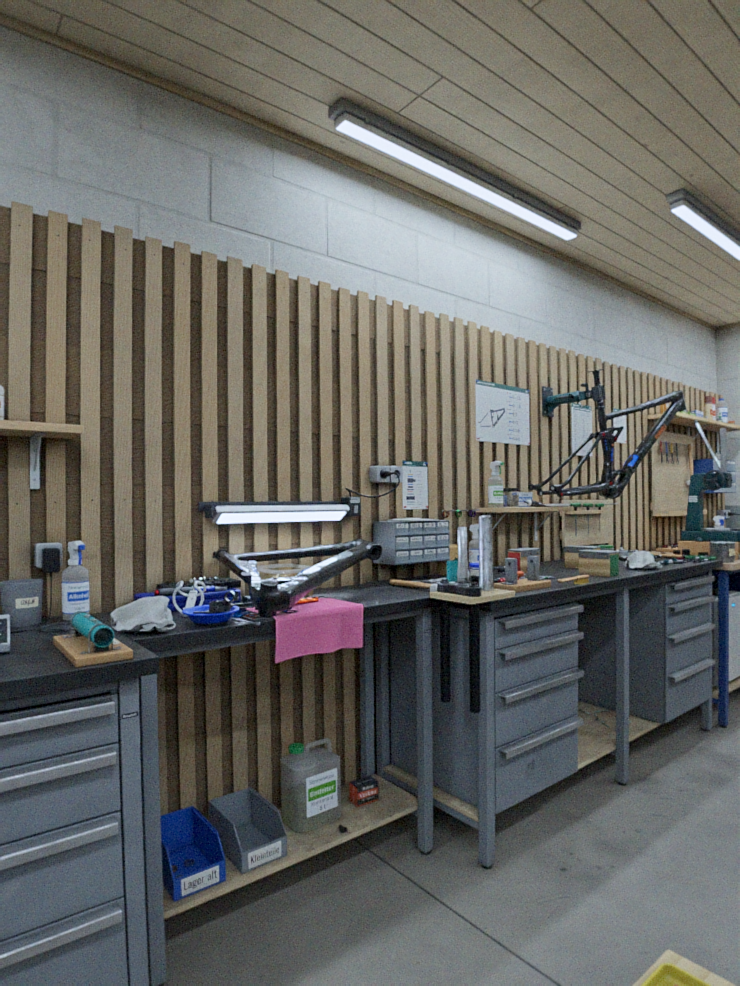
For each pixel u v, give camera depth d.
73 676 1.100
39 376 1.661
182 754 1.892
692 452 4.239
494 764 1.928
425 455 2.620
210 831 1.680
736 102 2.041
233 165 2.094
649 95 2.018
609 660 2.940
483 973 1.466
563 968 1.474
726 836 2.053
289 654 1.612
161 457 1.866
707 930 1.587
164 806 1.851
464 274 2.856
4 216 1.604
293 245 2.249
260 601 1.578
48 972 1.093
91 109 1.787
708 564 2.914
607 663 2.949
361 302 2.382
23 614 1.509
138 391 1.837
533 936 1.596
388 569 2.452
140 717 1.417
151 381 1.849
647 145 2.316
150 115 1.904
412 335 2.556
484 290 2.947
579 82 1.960
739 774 2.532
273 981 1.448
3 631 1.249
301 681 2.191
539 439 3.147
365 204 2.473
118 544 1.780
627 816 2.221
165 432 1.894
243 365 2.070
